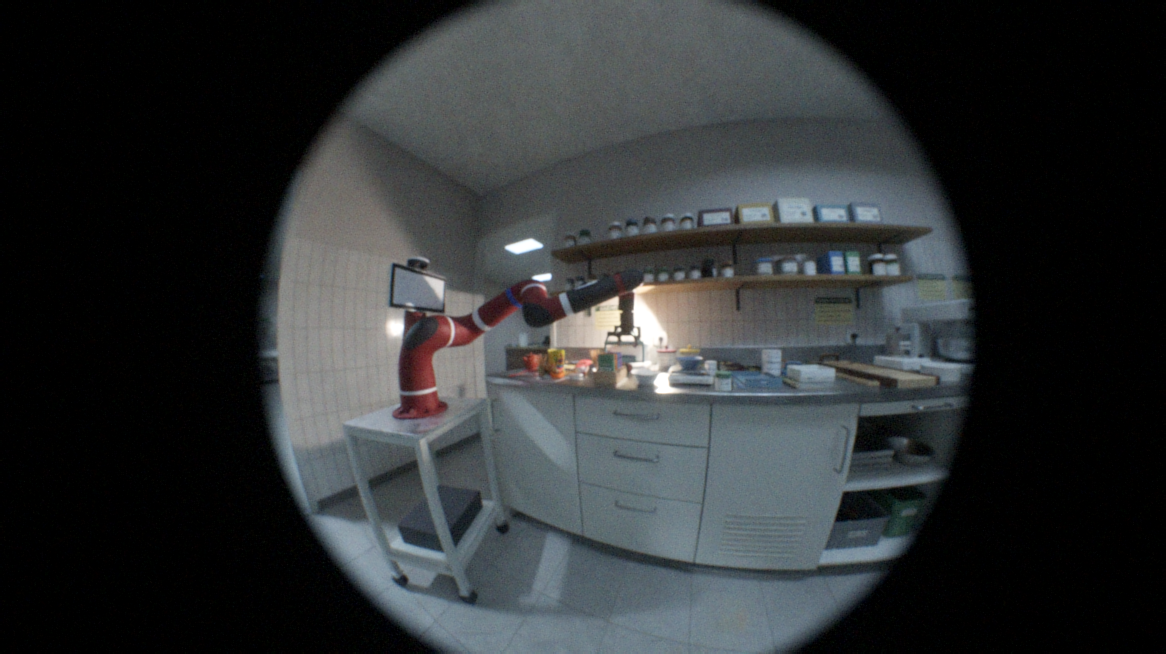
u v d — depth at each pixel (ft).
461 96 2.766
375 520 1.496
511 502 3.074
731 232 3.280
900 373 1.608
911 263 2.532
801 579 1.680
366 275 3.287
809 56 1.869
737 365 3.119
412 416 1.867
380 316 3.627
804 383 2.068
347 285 2.937
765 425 1.890
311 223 2.159
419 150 3.736
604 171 4.662
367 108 2.248
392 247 3.768
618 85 3.022
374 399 3.421
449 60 2.043
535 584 1.999
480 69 2.357
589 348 4.755
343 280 2.856
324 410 2.464
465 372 5.885
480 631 1.289
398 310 4.024
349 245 2.886
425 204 4.396
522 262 13.159
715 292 3.936
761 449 1.896
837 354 2.859
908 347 1.957
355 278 3.077
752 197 3.618
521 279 17.216
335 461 2.480
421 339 1.950
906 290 2.604
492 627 1.364
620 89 3.109
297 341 2.116
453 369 5.490
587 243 4.027
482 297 6.436
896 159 2.423
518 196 5.572
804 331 3.385
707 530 2.055
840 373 2.127
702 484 2.092
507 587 1.893
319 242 2.350
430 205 4.535
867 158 2.681
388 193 3.459
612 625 1.543
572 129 4.059
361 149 2.663
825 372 2.012
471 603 1.564
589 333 4.823
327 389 2.560
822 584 1.513
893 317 2.730
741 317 3.784
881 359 2.273
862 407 1.542
